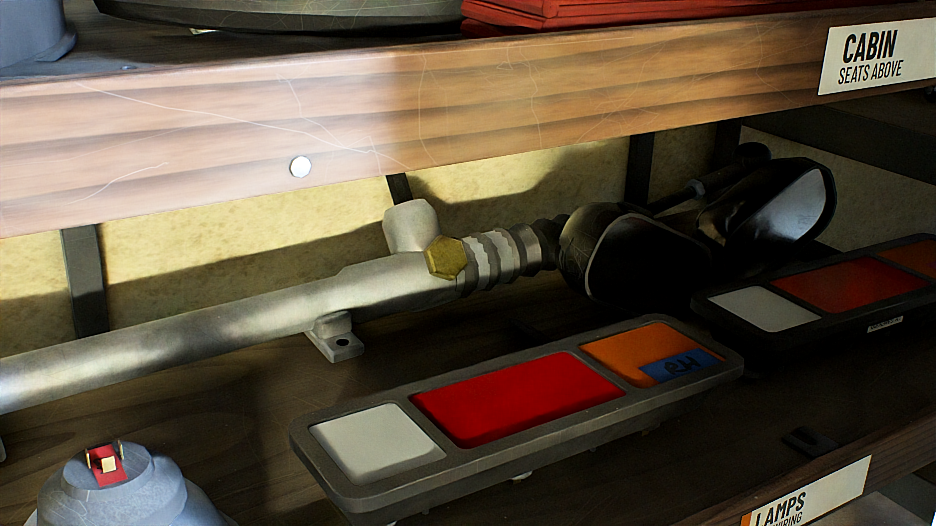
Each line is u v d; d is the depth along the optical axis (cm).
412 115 34.9
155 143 30.0
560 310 88.6
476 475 57.0
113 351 69.2
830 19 45.9
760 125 112.1
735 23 42.4
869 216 146.4
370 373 76.9
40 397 67.0
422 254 83.4
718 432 70.2
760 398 74.9
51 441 66.8
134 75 29.1
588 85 39.0
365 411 59.4
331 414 58.6
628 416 60.7
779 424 71.4
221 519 53.5
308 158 33.2
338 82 32.8
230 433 68.4
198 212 86.0
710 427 70.8
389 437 56.8
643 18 45.2
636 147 111.4
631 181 113.3
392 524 57.8
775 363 73.4
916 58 50.8
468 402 60.7
